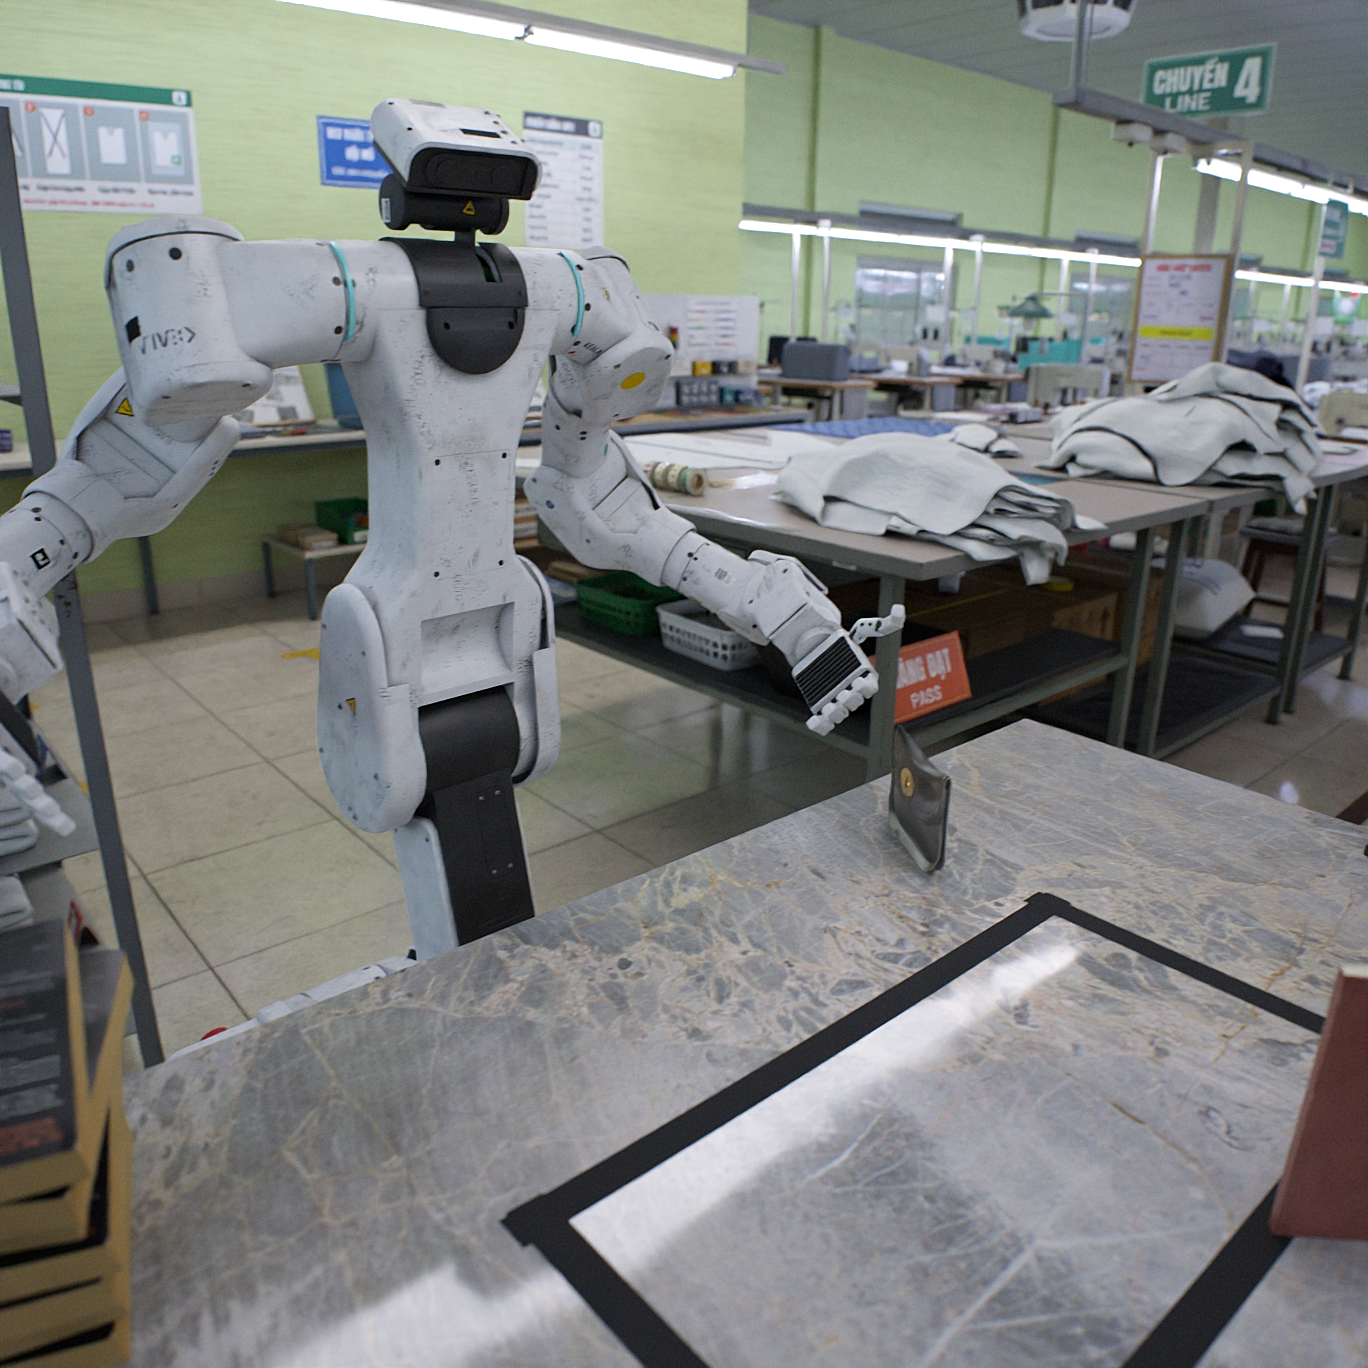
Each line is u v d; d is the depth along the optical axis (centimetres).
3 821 161.7
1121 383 746.0
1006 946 88.7
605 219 582.3
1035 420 439.0
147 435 106.2
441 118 89.6
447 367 95.2
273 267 84.6
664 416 581.6
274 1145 66.3
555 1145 66.9
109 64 412.6
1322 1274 56.9
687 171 609.2
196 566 487.8
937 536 201.4
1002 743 131.0
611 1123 68.8
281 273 84.7
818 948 88.4
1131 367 552.5
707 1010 80.3
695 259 629.1
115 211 428.3
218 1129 67.4
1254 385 287.9
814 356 895.9
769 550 232.5
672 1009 80.4
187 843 271.7
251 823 283.1
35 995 54.8
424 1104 70.2
